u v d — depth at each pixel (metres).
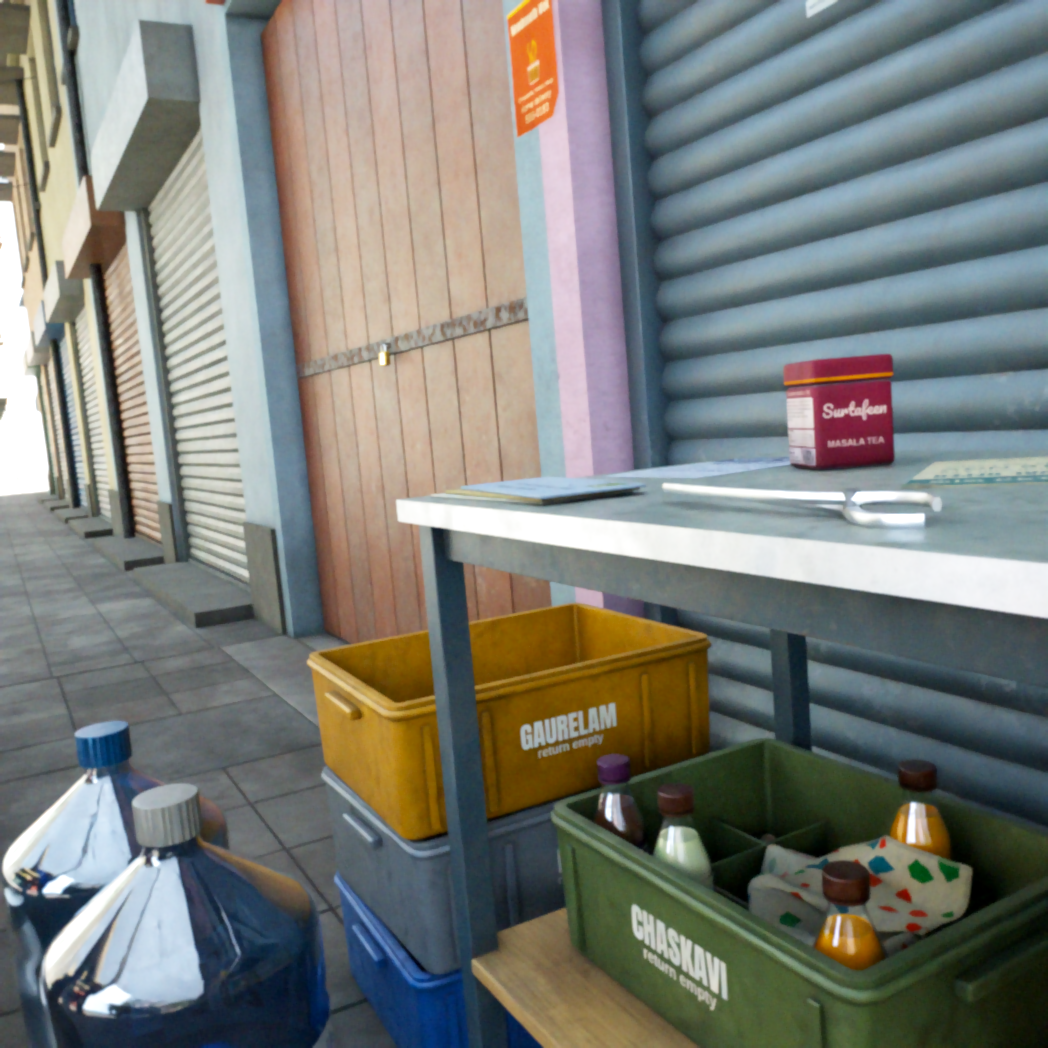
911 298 1.347
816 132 1.468
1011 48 1.181
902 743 1.470
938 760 1.410
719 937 0.773
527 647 1.604
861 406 0.875
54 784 2.481
